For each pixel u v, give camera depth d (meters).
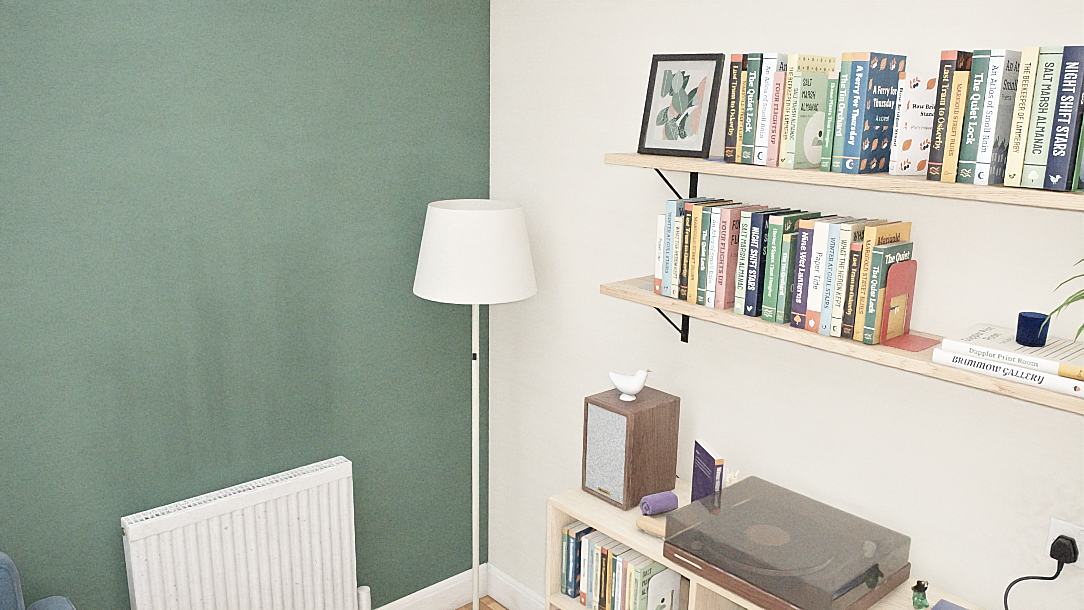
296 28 2.354
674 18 2.229
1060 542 1.673
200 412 2.382
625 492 2.206
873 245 1.714
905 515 1.949
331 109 2.470
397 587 2.974
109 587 2.303
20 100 1.952
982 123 1.523
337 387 2.661
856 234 1.756
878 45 1.836
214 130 2.259
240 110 2.295
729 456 2.306
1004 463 1.766
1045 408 1.691
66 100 2.015
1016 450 1.744
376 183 2.615
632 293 2.184
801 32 1.966
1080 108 1.411
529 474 2.976
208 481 2.436
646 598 2.157
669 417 2.265
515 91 2.737
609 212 2.506
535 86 2.664
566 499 2.283
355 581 2.736
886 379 1.936
